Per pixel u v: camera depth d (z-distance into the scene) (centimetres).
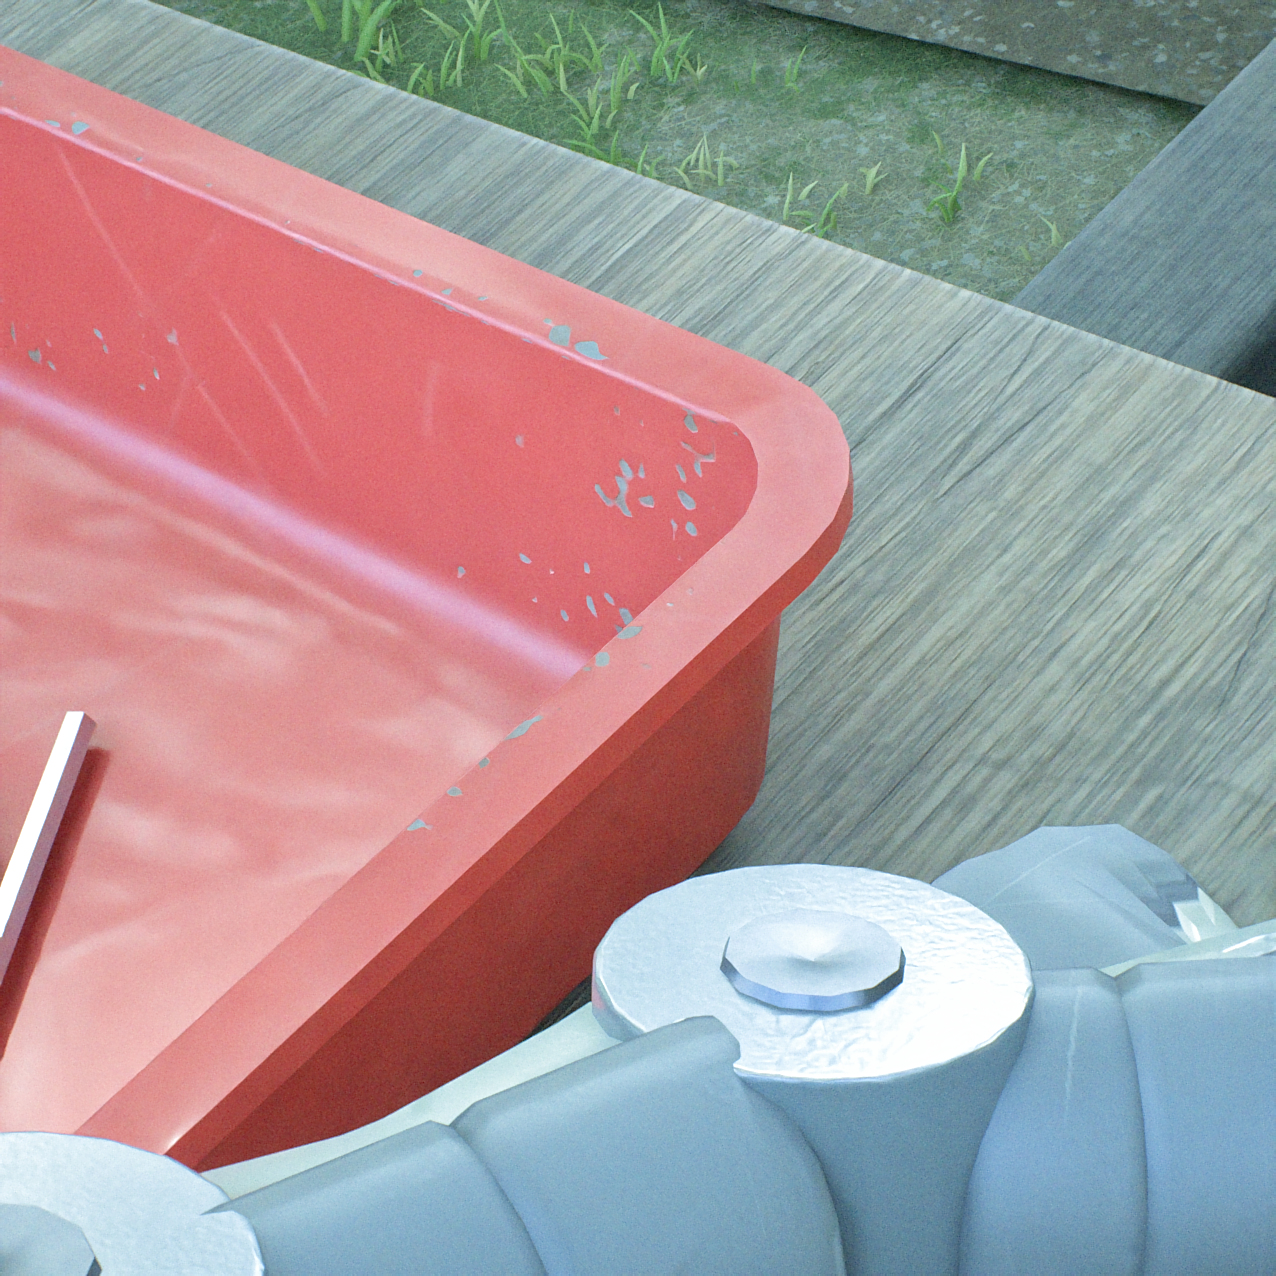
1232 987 12.6
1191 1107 12.3
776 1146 11.8
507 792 31.1
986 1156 12.3
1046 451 40.2
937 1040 12.1
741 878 13.2
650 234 44.5
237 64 48.9
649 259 44.1
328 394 39.0
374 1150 11.3
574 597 37.7
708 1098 11.8
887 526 39.7
